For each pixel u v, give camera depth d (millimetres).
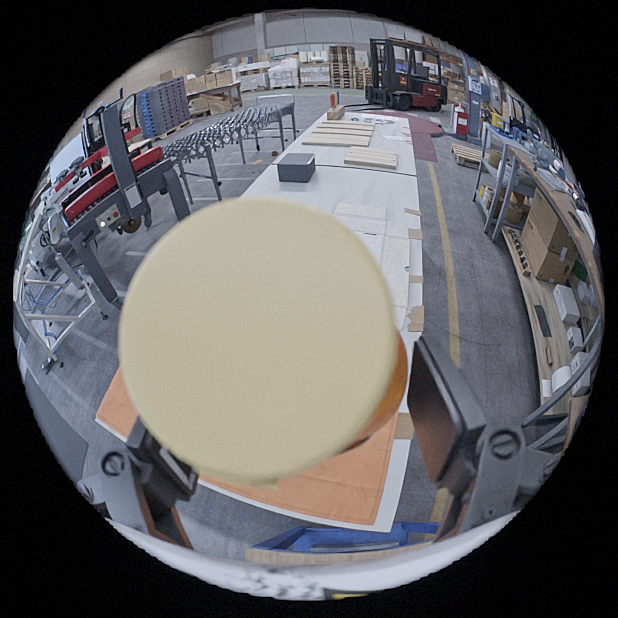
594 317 1254
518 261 1664
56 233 1937
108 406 469
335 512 350
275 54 9607
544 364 1150
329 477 390
